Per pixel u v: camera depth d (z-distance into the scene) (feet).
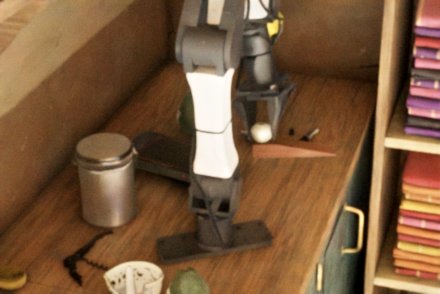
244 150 6.278
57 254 5.273
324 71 7.398
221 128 4.888
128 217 5.535
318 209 5.625
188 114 6.343
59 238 5.412
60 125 6.017
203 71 4.743
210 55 4.629
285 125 6.581
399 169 7.566
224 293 4.934
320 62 7.371
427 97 6.139
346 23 7.143
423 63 5.993
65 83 6.003
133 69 7.071
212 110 4.823
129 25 6.880
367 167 7.220
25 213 5.652
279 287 4.969
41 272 5.128
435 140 6.212
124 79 6.930
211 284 5.003
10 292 4.978
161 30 7.526
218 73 4.672
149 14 7.229
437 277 6.750
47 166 5.920
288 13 7.257
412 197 6.515
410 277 6.823
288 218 5.546
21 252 5.297
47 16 5.646
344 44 7.232
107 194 5.387
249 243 5.269
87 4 6.153
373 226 6.609
